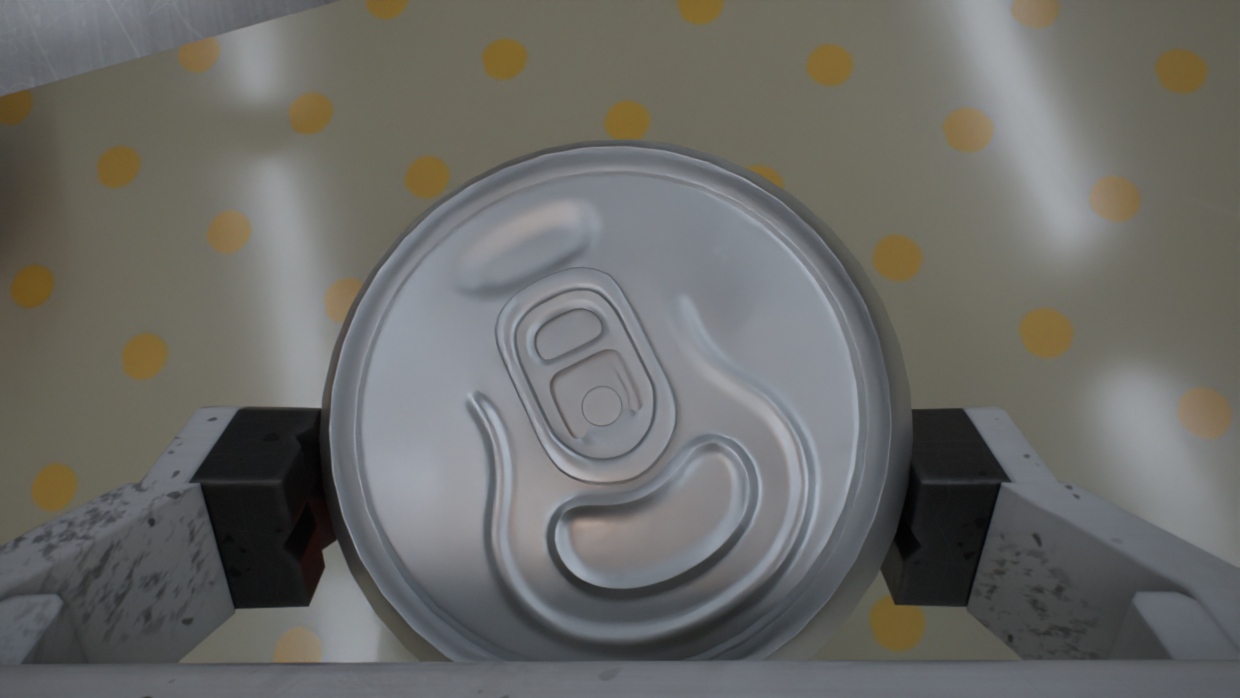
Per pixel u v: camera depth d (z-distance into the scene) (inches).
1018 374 7.02
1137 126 7.37
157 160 8.06
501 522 3.57
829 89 7.67
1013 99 7.51
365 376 3.78
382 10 8.20
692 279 3.73
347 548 3.72
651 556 3.50
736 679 2.26
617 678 2.26
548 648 3.47
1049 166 7.36
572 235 3.86
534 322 3.70
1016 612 3.64
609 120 7.78
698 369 3.64
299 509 3.73
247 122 8.07
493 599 3.53
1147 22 7.56
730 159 7.61
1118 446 6.84
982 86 7.56
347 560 3.78
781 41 7.80
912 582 3.84
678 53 7.86
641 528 3.53
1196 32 7.50
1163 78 7.44
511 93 7.91
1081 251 7.19
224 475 3.55
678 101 7.76
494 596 3.53
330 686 2.22
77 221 7.99
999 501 3.58
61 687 2.21
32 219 8.04
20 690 2.20
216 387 7.55
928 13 7.74
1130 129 7.37
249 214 7.87
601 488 3.57
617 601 3.48
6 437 7.61
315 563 3.94
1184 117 7.36
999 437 3.84
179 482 3.50
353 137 7.95
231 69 8.20
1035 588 3.53
